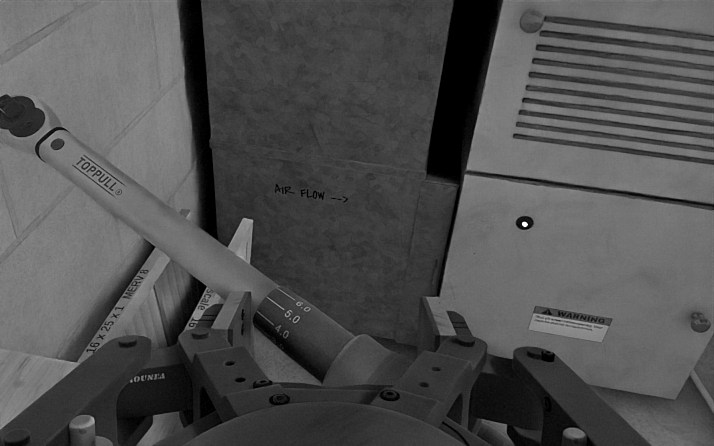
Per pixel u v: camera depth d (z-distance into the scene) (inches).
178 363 6.79
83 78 32.60
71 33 30.94
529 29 36.68
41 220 30.79
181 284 45.98
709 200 42.49
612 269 46.82
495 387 6.86
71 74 31.47
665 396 53.30
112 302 39.80
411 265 50.97
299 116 45.12
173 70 43.71
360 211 49.06
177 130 45.95
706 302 47.18
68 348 35.28
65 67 30.86
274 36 42.02
